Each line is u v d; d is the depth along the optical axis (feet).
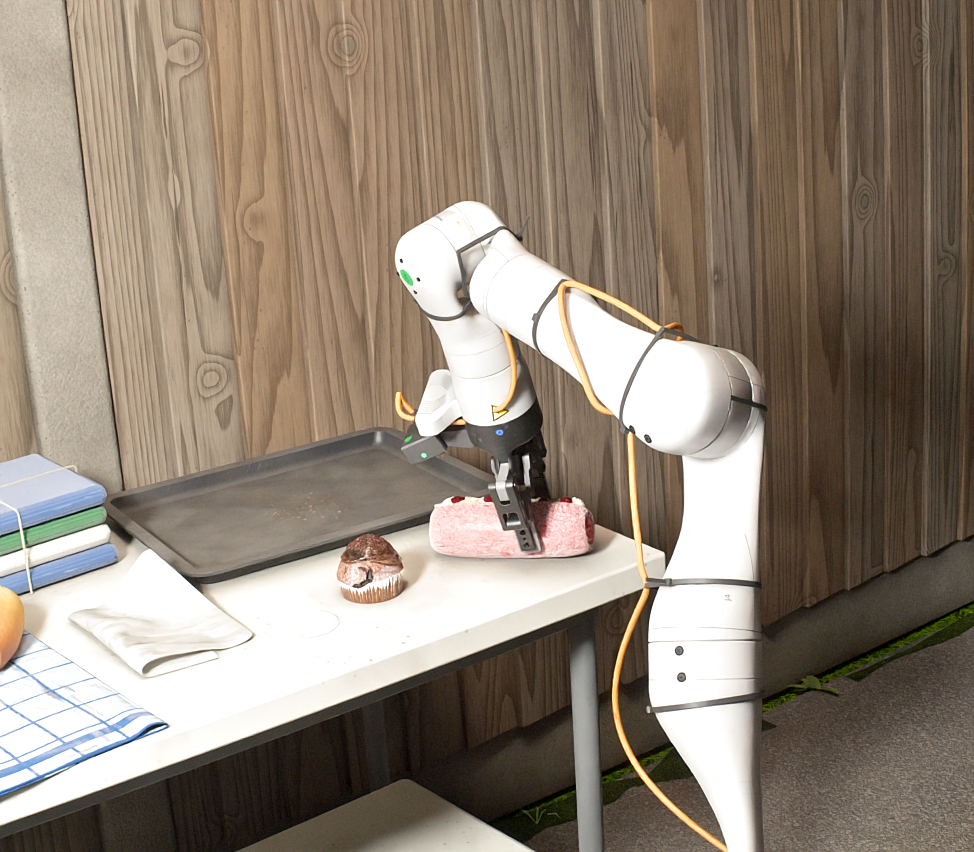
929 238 9.881
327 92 7.480
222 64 7.145
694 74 8.649
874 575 10.268
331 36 7.437
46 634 5.754
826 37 9.110
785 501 9.661
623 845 8.713
